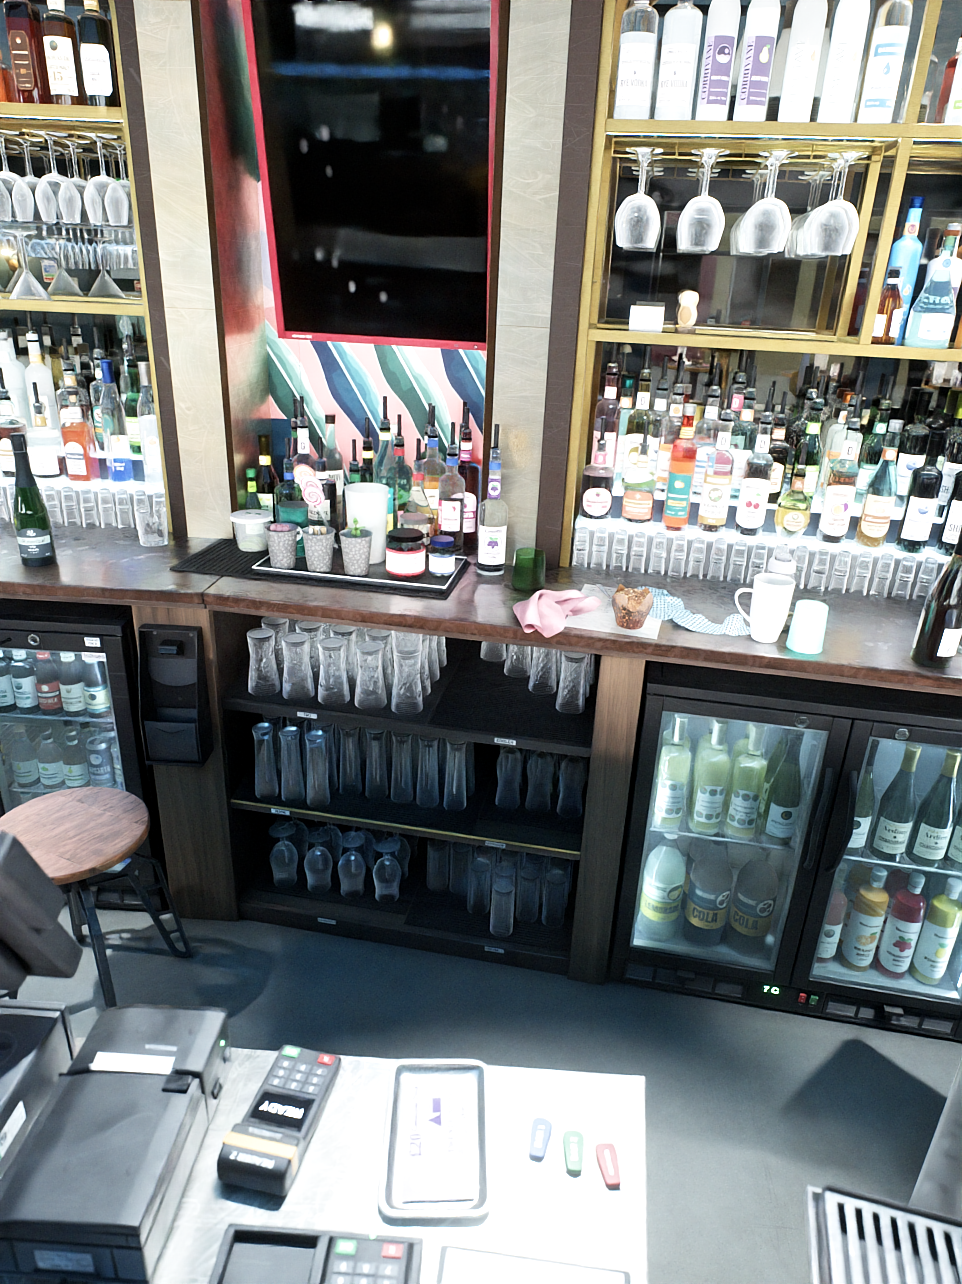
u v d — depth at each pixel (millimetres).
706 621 1968
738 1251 1682
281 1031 2117
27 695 2275
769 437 2179
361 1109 936
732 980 2223
